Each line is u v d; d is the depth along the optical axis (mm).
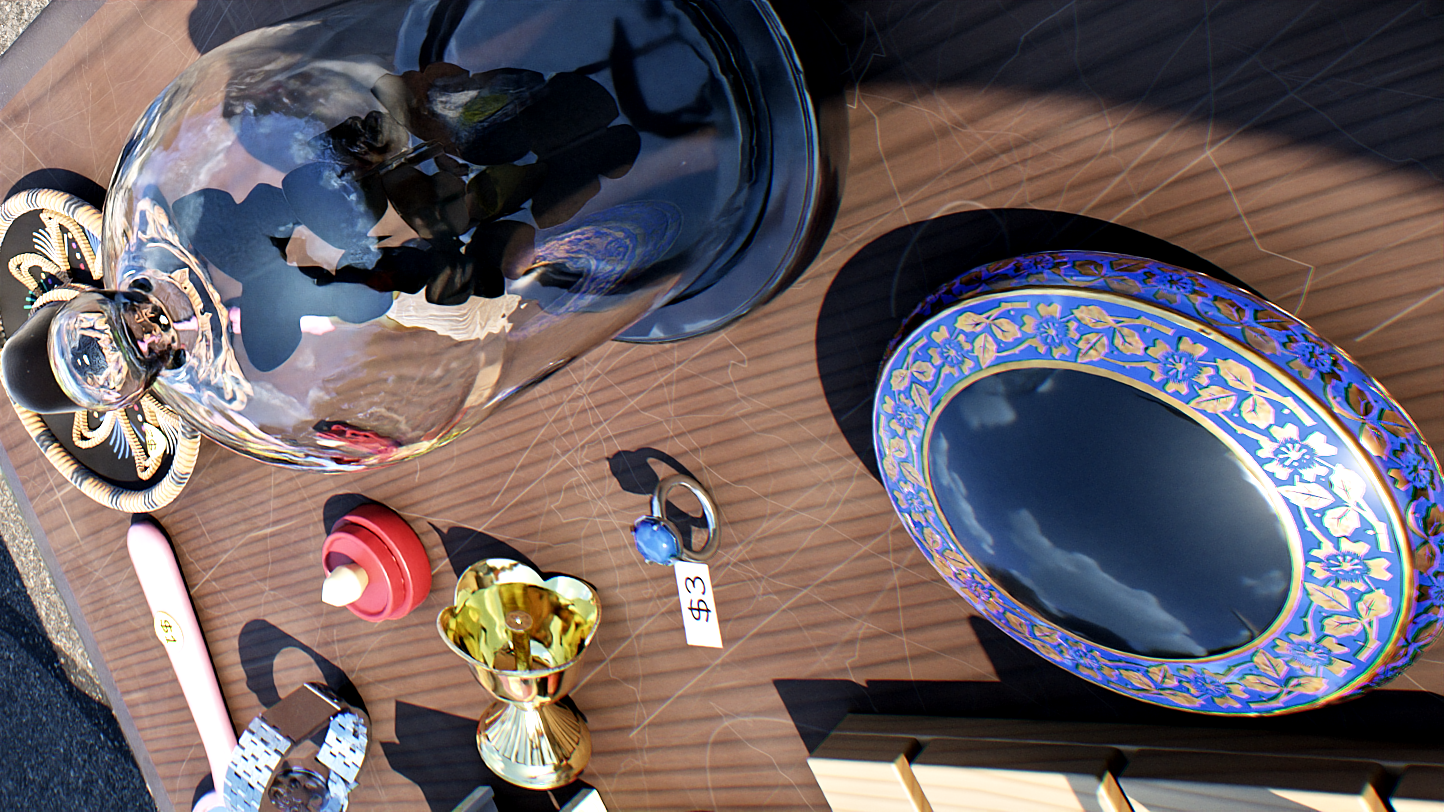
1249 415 299
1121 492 312
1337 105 306
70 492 720
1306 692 309
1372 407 295
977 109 354
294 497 588
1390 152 303
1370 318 313
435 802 574
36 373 609
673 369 437
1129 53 329
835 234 388
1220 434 302
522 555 503
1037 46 341
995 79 350
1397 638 297
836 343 397
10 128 672
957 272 368
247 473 608
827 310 396
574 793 516
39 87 646
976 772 376
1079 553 321
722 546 442
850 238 386
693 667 463
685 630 461
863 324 390
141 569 668
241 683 652
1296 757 336
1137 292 314
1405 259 306
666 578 461
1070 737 373
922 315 349
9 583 2451
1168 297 311
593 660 493
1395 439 294
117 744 2318
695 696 465
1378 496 291
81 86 622
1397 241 306
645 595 469
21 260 675
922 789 389
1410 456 293
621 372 451
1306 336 302
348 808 578
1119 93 332
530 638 496
